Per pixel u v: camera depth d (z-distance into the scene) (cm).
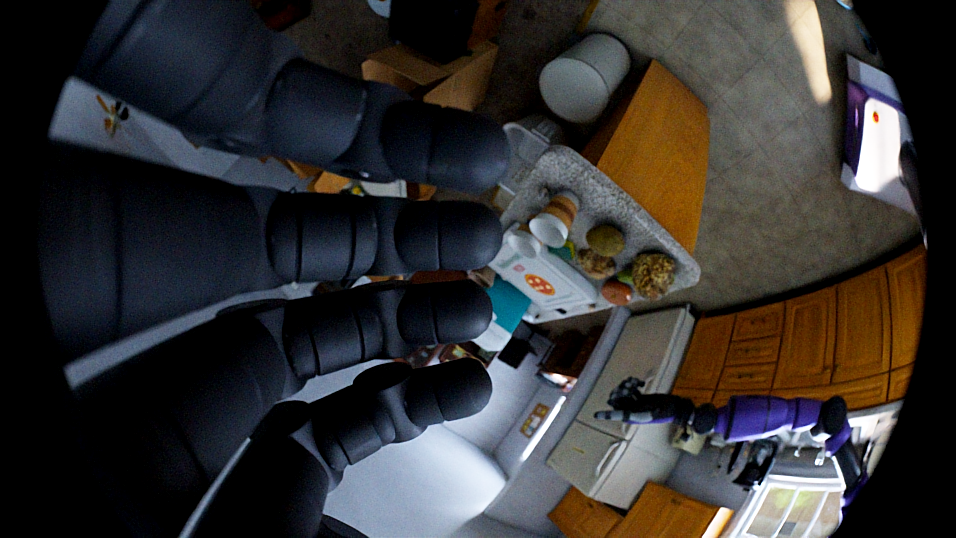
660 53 85.7
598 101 85.6
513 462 380.0
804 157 62.3
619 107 100.3
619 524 129.9
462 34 100.1
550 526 191.6
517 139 181.1
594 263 76.0
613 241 60.9
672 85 85.4
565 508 187.4
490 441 465.2
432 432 378.3
